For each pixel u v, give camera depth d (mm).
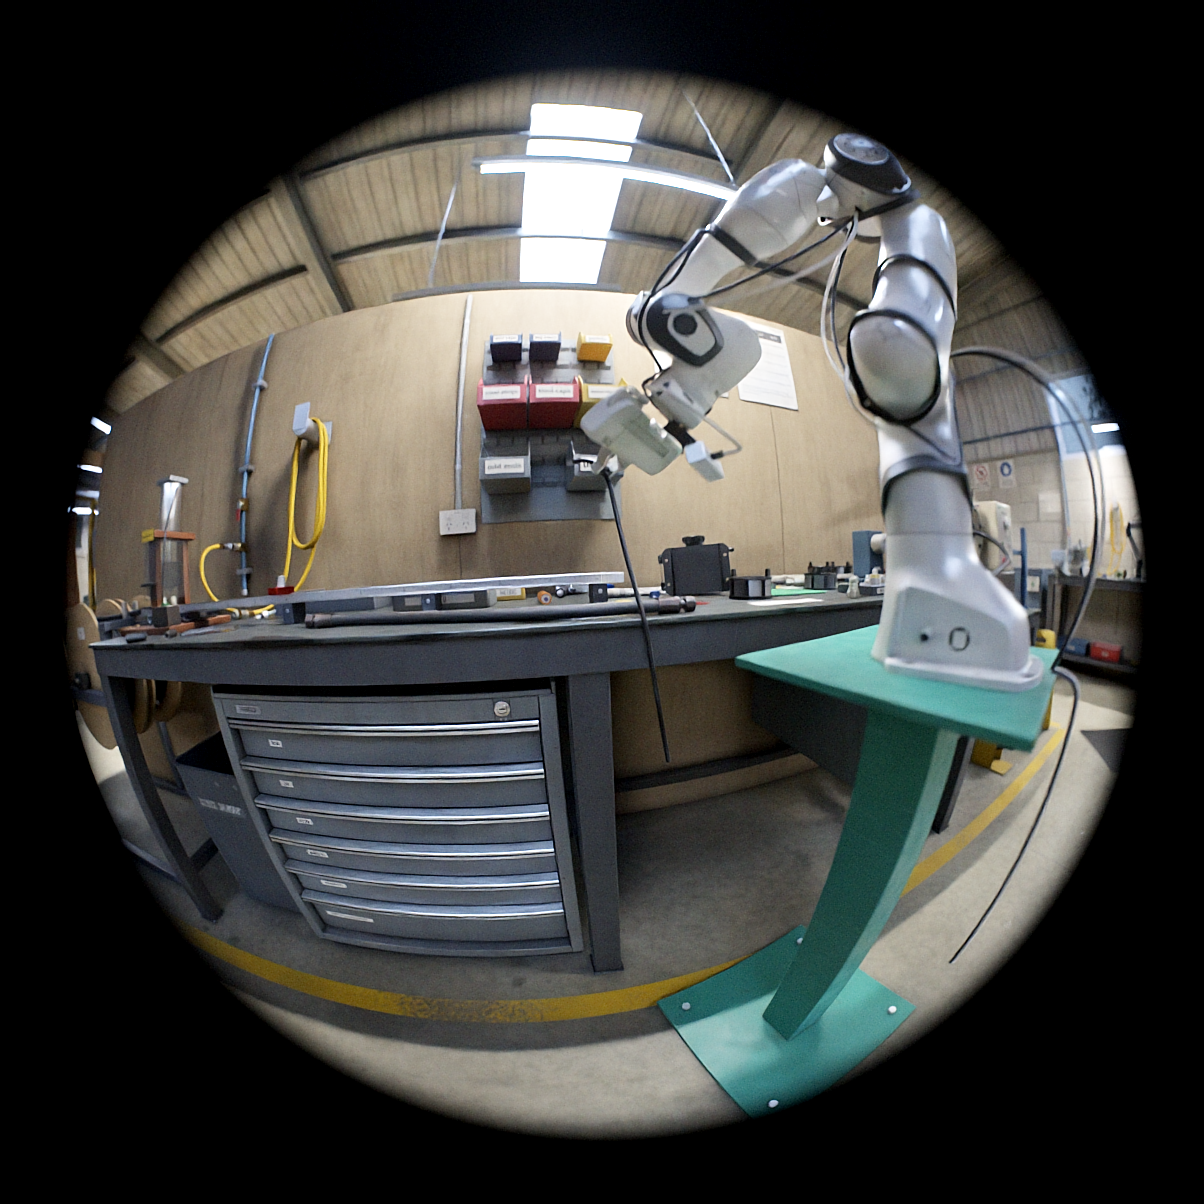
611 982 633
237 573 1022
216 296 1622
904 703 241
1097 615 1446
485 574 1247
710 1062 358
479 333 1155
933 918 552
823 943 382
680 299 385
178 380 844
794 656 420
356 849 577
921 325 209
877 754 365
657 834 1265
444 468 1188
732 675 1443
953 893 599
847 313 3241
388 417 1130
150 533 506
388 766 609
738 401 1356
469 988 581
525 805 662
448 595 840
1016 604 237
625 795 1408
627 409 468
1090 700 1144
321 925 575
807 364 1404
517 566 1264
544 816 641
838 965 340
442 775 600
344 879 575
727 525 1386
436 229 2123
